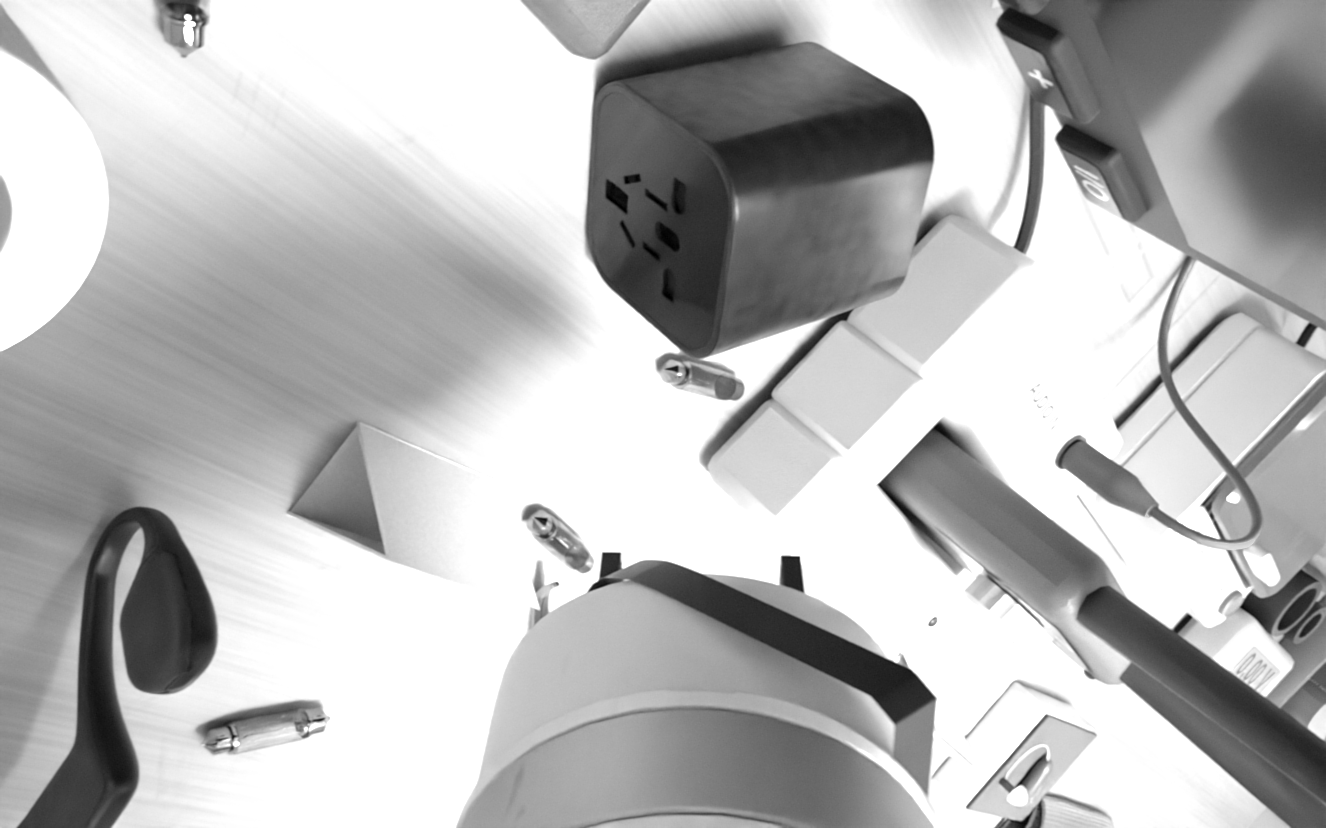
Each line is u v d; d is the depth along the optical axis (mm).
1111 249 455
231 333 274
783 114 275
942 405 372
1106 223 443
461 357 313
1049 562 348
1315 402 494
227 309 270
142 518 270
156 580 253
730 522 417
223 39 239
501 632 381
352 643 348
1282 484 513
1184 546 513
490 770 199
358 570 334
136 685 248
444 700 384
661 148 276
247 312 273
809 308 290
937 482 372
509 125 284
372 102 263
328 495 313
